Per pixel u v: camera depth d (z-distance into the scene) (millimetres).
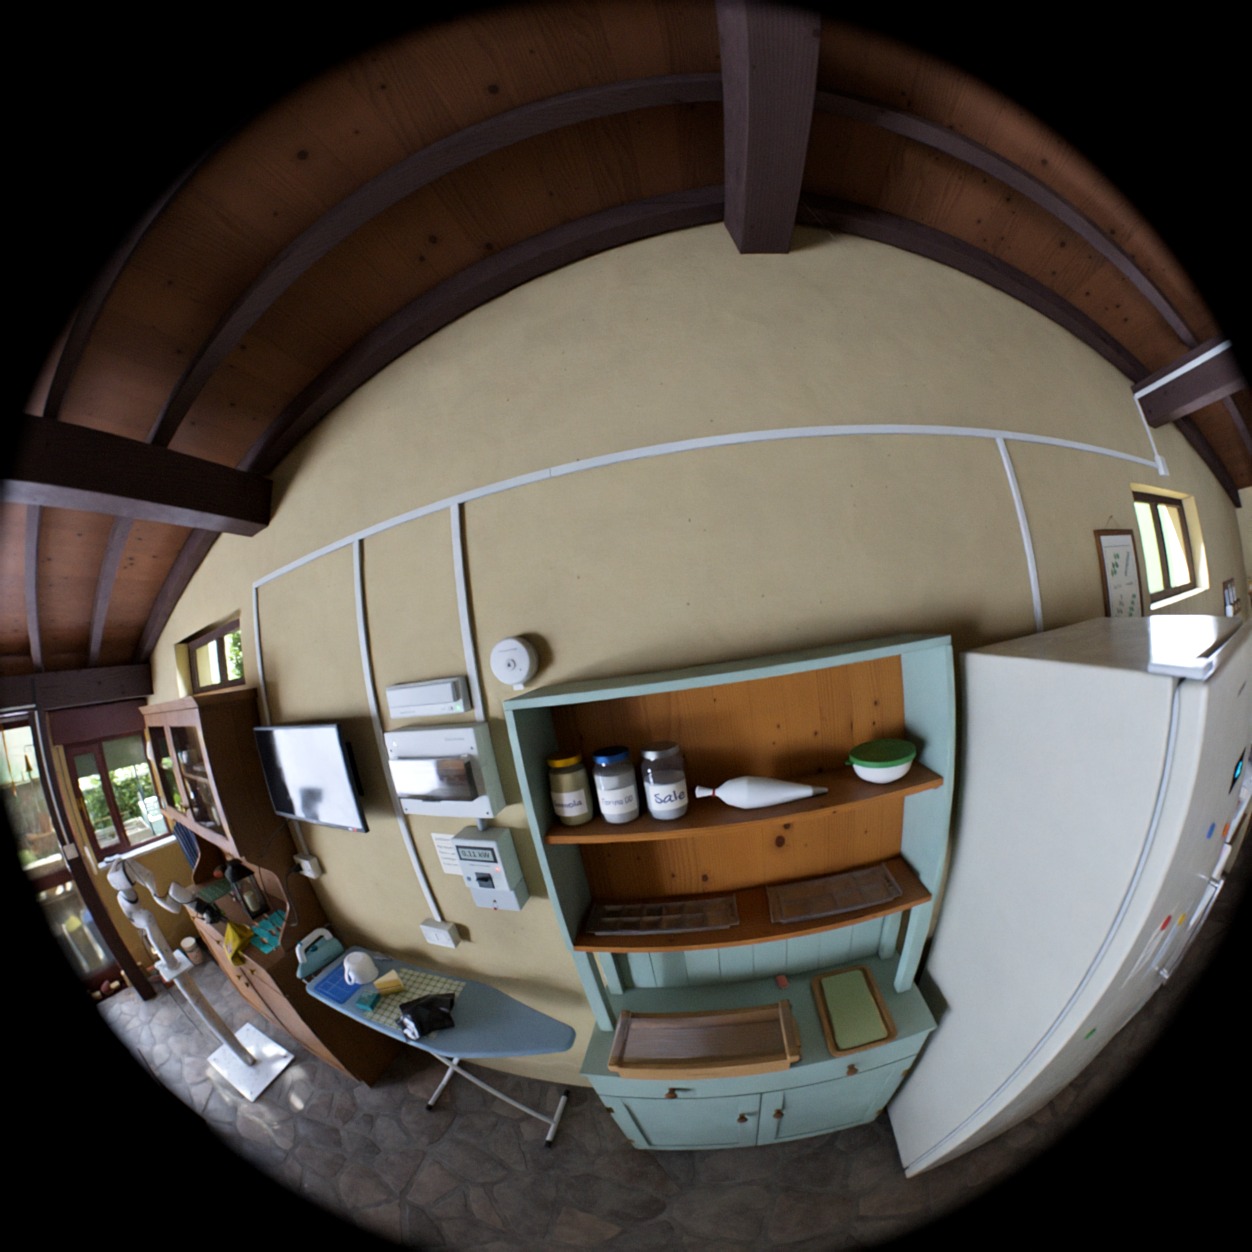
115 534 557
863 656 643
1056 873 336
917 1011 545
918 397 784
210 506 781
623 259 873
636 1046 667
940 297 740
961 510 785
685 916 796
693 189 732
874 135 323
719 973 881
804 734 846
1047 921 317
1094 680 315
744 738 863
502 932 980
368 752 1017
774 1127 532
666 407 876
